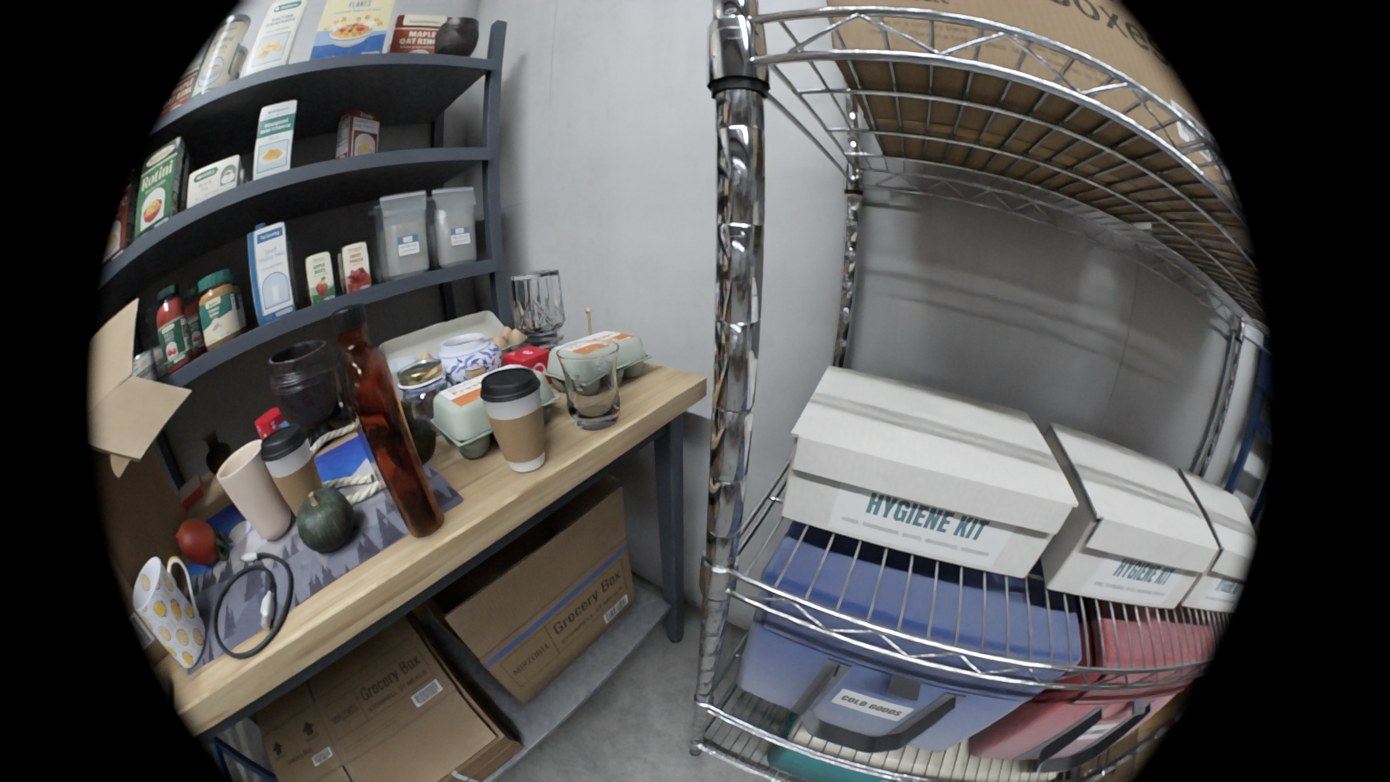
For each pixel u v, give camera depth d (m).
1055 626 0.175
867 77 0.154
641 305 0.770
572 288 0.873
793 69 0.411
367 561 0.234
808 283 0.558
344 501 0.249
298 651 0.133
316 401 0.361
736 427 0.207
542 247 0.884
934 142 0.240
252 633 0.107
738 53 0.119
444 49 0.474
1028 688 0.161
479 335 0.557
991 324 0.406
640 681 0.844
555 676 0.643
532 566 0.527
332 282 0.494
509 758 0.438
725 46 0.118
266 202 0.329
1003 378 0.418
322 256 0.456
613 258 0.765
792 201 0.517
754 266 0.171
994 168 0.245
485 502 0.330
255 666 0.084
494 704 0.554
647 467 0.956
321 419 0.382
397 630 0.568
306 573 0.194
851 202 0.434
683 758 0.624
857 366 0.561
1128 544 0.113
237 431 0.505
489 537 0.320
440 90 0.597
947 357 0.466
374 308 0.878
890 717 0.285
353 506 0.293
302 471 0.232
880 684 0.277
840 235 0.498
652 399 0.547
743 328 0.183
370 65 0.336
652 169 0.628
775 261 0.575
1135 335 0.236
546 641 0.600
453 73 0.533
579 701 0.600
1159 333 0.195
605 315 0.841
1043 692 0.175
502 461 0.396
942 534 0.233
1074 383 0.337
